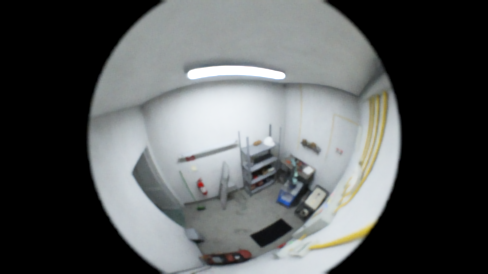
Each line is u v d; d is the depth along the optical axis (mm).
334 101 1226
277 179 3052
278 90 2340
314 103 1762
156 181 1362
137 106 732
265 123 2453
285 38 256
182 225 1271
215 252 677
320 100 1579
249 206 2217
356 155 525
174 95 1337
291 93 2290
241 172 2586
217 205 2247
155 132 1315
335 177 1381
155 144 1363
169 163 1620
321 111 1646
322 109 1604
